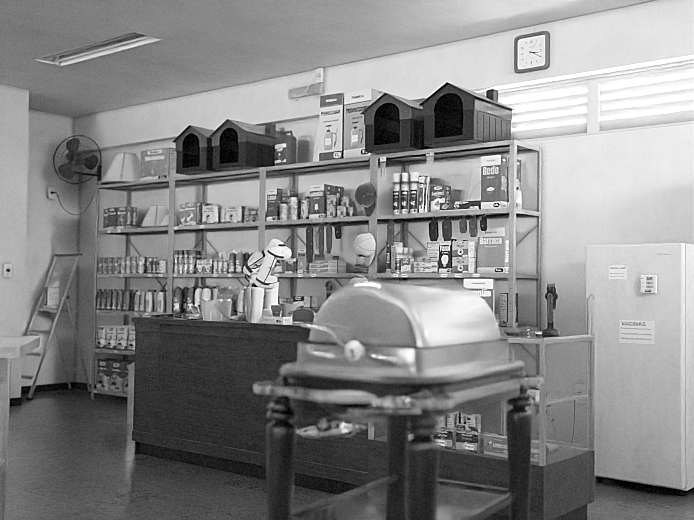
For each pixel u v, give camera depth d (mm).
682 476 4748
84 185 9479
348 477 4607
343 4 5594
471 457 4112
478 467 4086
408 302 2303
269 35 6298
